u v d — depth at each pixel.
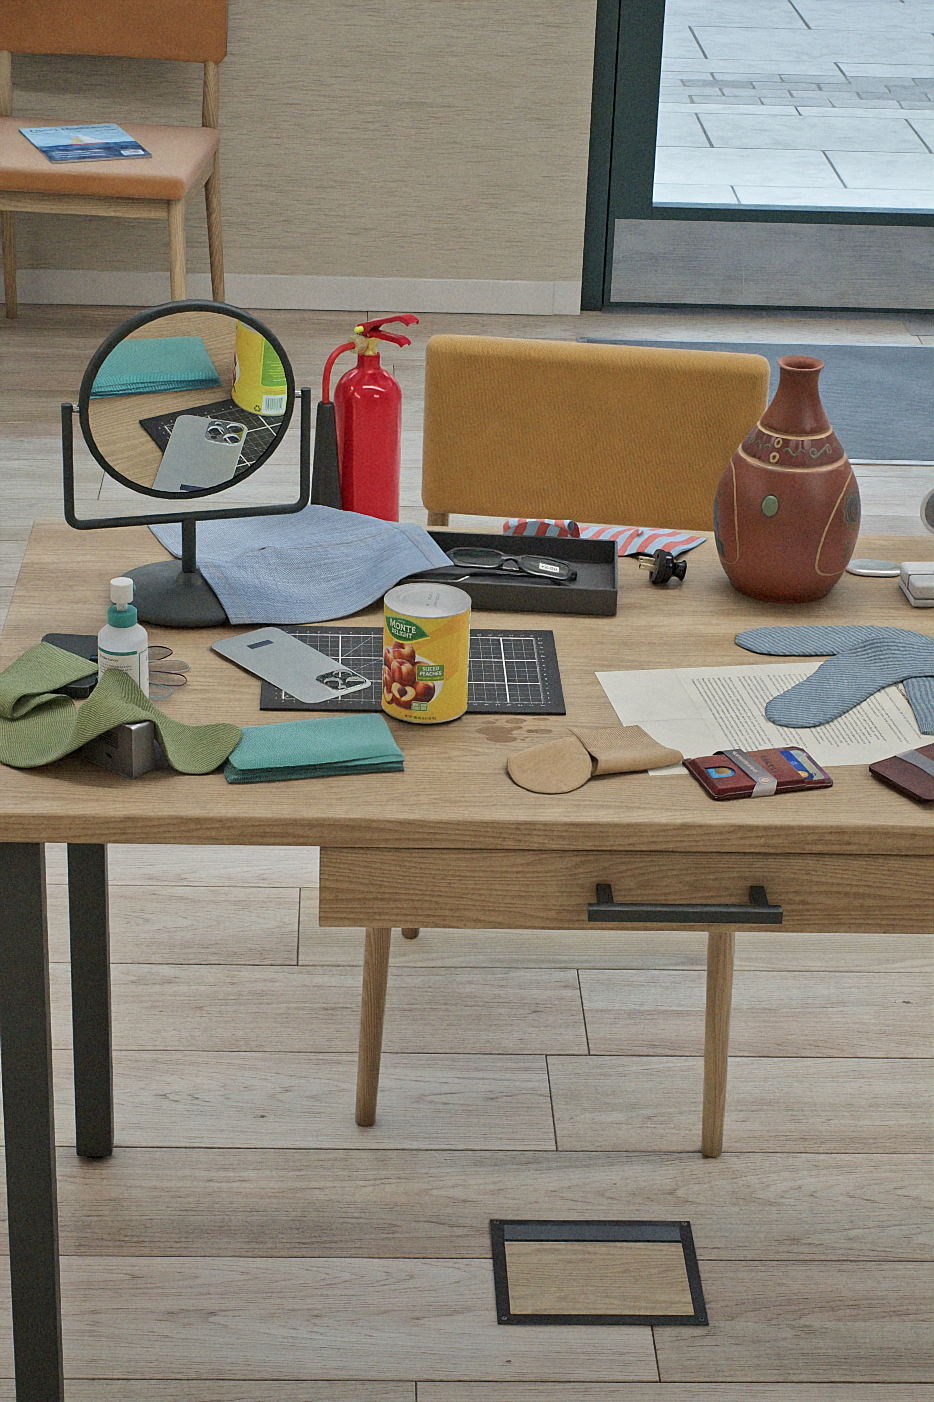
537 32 5.761
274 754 2.287
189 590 2.593
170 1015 3.348
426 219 5.924
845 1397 2.740
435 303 5.993
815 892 2.279
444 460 3.214
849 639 2.579
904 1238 2.985
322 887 2.261
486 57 5.779
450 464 3.216
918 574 2.678
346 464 4.498
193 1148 3.096
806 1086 3.254
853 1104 3.222
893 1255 2.956
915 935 3.589
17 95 5.779
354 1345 2.788
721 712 2.431
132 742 2.258
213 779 2.279
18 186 5.245
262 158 5.854
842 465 2.624
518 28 5.756
